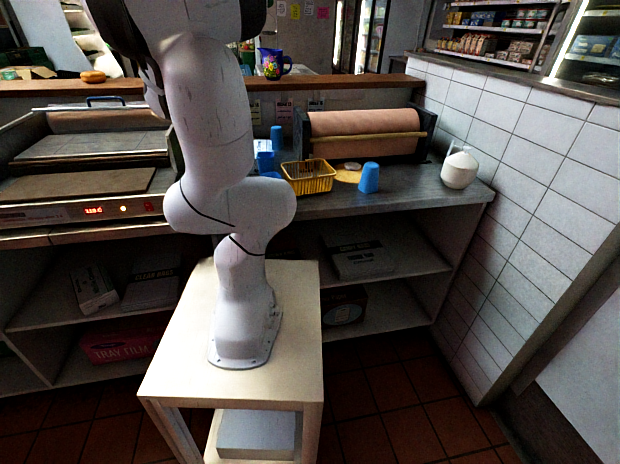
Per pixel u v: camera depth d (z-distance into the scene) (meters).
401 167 1.244
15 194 0.829
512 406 1.234
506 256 1.074
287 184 0.570
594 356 0.910
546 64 2.257
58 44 3.937
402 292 1.701
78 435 1.209
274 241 1.384
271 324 0.685
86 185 0.877
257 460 1.028
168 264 1.269
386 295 1.681
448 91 1.288
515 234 1.028
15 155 0.984
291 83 1.313
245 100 0.391
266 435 1.003
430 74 1.396
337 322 1.483
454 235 1.299
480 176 1.157
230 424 1.028
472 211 1.180
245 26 0.378
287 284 0.862
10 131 0.973
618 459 0.874
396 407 1.312
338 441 1.204
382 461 1.152
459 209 1.252
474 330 1.274
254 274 0.641
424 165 1.264
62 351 1.329
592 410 0.931
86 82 1.236
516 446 1.199
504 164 1.045
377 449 1.184
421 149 1.273
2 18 3.563
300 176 1.110
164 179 0.942
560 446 1.045
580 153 0.804
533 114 0.923
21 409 1.284
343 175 1.169
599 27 2.154
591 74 2.358
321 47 7.266
